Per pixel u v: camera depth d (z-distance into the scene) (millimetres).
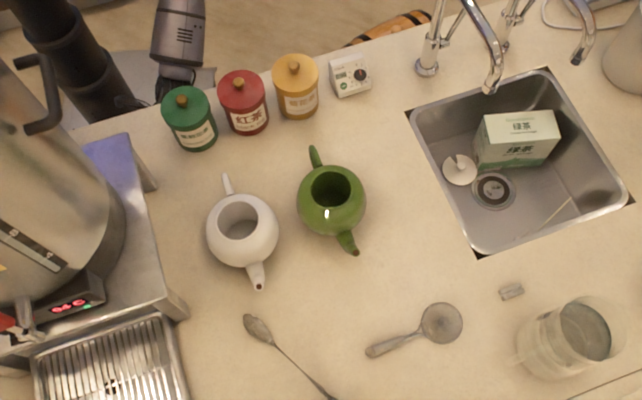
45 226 648
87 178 730
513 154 1215
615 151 1103
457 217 1049
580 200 1217
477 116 1268
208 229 942
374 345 929
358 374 935
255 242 929
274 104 1160
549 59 1198
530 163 1265
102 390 925
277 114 1150
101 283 813
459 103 1179
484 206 1241
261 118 1093
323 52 2332
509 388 922
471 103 1199
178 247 1032
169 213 1061
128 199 887
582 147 1146
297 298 990
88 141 1129
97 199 754
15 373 909
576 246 1023
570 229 1037
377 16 2408
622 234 1031
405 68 1193
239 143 1122
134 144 1124
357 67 1136
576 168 1192
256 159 1107
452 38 1225
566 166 1227
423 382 928
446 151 1301
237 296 992
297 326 969
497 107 1263
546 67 1198
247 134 1119
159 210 1064
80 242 726
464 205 1244
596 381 925
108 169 910
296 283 1001
